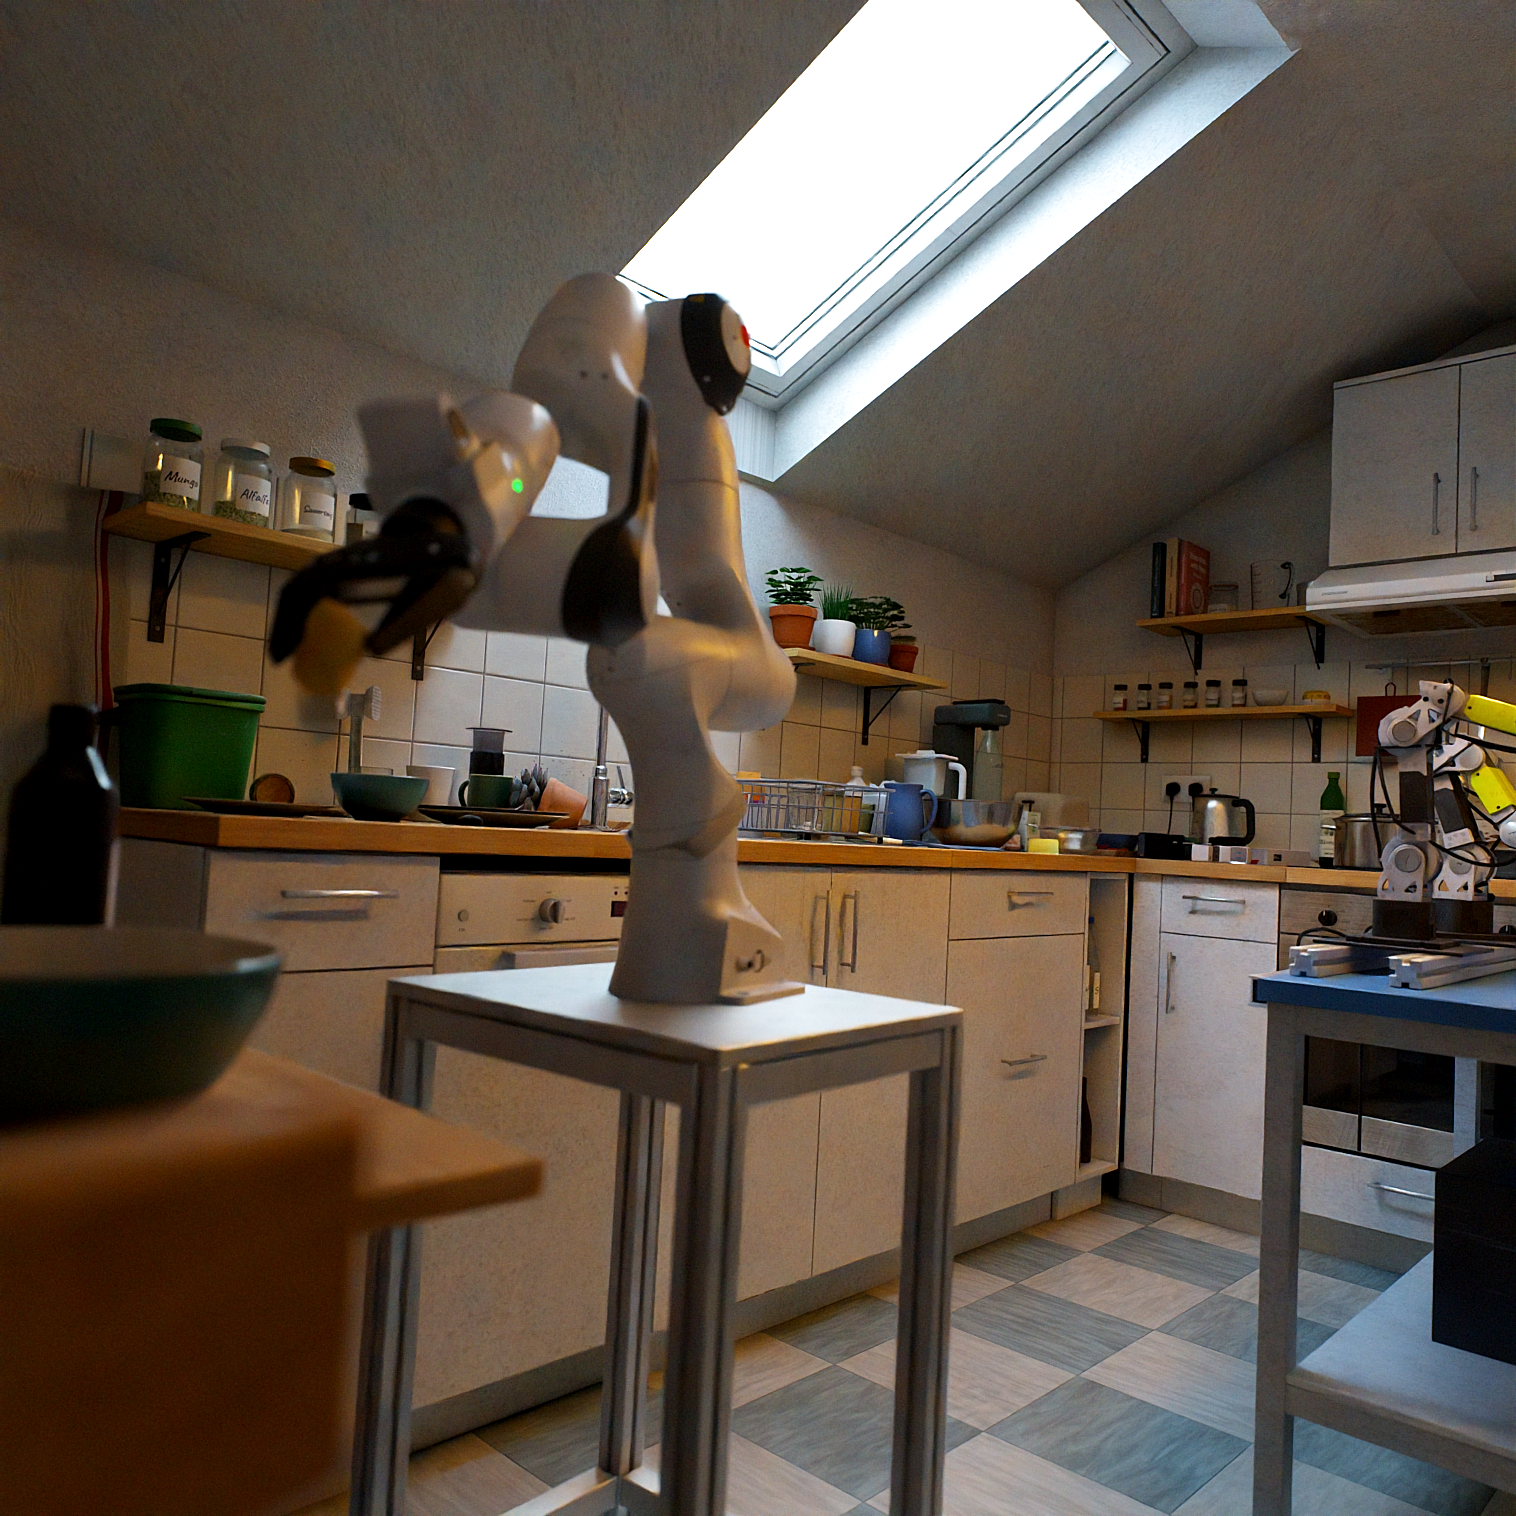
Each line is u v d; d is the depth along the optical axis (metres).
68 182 1.788
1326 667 3.453
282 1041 1.500
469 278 2.158
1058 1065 2.900
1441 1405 1.553
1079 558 3.886
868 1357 2.139
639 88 1.897
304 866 1.521
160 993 0.584
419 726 2.307
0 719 1.781
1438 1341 1.756
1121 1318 2.382
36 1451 0.176
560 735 2.552
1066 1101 2.928
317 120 1.803
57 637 1.846
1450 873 2.118
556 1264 1.818
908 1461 1.211
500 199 2.020
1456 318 3.158
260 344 2.088
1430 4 2.051
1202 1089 3.011
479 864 1.983
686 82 1.909
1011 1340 2.246
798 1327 2.253
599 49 1.818
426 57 1.758
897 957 2.429
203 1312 0.200
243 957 0.745
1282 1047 1.659
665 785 1.202
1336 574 3.093
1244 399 3.250
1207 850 3.074
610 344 1.061
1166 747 3.765
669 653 1.170
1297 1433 1.943
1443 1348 1.738
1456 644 3.233
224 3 1.614
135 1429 0.190
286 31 1.670
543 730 2.519
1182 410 3.217
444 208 2.007
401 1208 0.598
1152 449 3.366
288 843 1.485
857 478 3.101
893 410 2.870
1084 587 4.011
